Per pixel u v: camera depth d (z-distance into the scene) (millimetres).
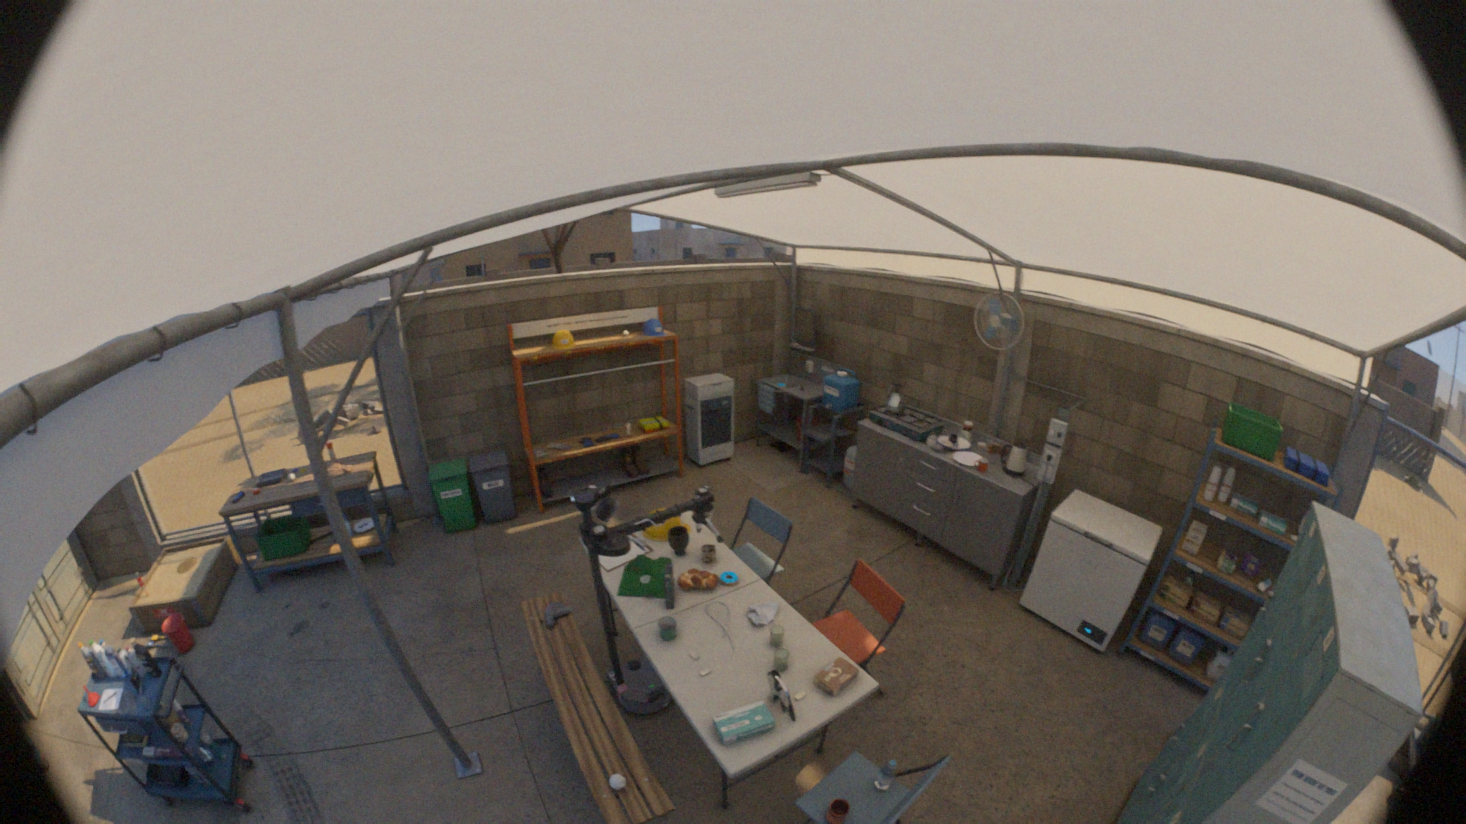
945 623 2965
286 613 2532
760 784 1931
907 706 2338
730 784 1753
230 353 740
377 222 459
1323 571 539
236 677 1761
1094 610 2428
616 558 2622
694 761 2069
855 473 4397
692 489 4925
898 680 2538
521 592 3301
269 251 327
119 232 72
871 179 2182
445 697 2259
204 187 103
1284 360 1534
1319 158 132
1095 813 1335
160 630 1674
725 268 5236
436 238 1269
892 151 1637
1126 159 912
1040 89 222
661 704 2364
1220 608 1742
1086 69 162
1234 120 158
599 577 2119
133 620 1548
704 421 5456
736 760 1442
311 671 2114
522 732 2135
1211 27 66
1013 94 242
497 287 4009
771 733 1557
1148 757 1503
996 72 193
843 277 5080
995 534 3133
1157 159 822
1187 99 162
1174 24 79
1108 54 134
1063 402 3179
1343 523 623
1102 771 1560
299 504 2814
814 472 5270
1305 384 1404
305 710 1806
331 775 1473
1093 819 1307
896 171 1940
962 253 3613
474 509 4247
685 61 167
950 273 3846
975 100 266
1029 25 121
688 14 116
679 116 302
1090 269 2555
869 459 4206
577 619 3082
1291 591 745
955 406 4136
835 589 3417
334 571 3162
